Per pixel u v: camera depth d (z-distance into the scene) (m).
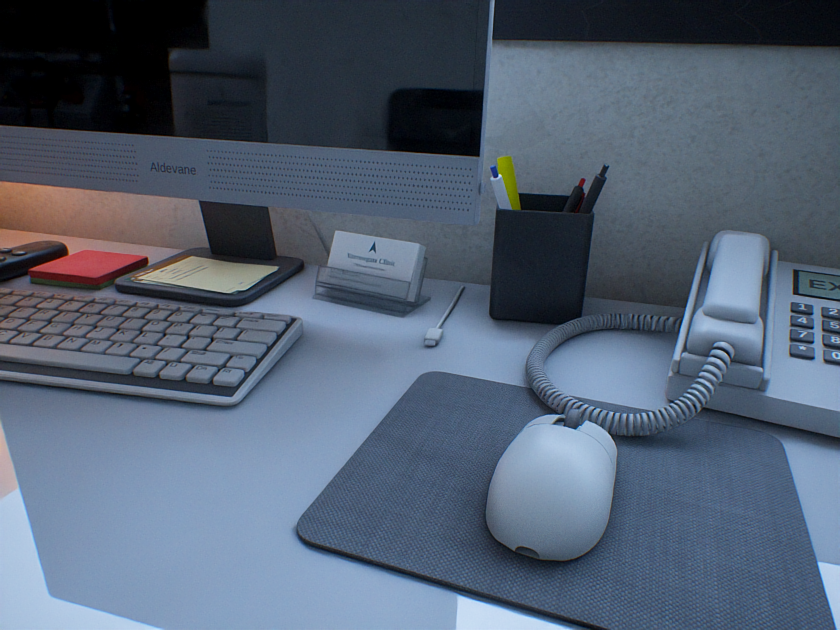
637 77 0.589
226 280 0.611
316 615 0.259
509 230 0.532
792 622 0.258
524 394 0.432
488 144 0.647
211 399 0.408
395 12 0.473
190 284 0.597
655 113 0.595
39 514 0.311
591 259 0.657
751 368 0.403
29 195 0.830
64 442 0.369
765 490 0.340
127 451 0.362
